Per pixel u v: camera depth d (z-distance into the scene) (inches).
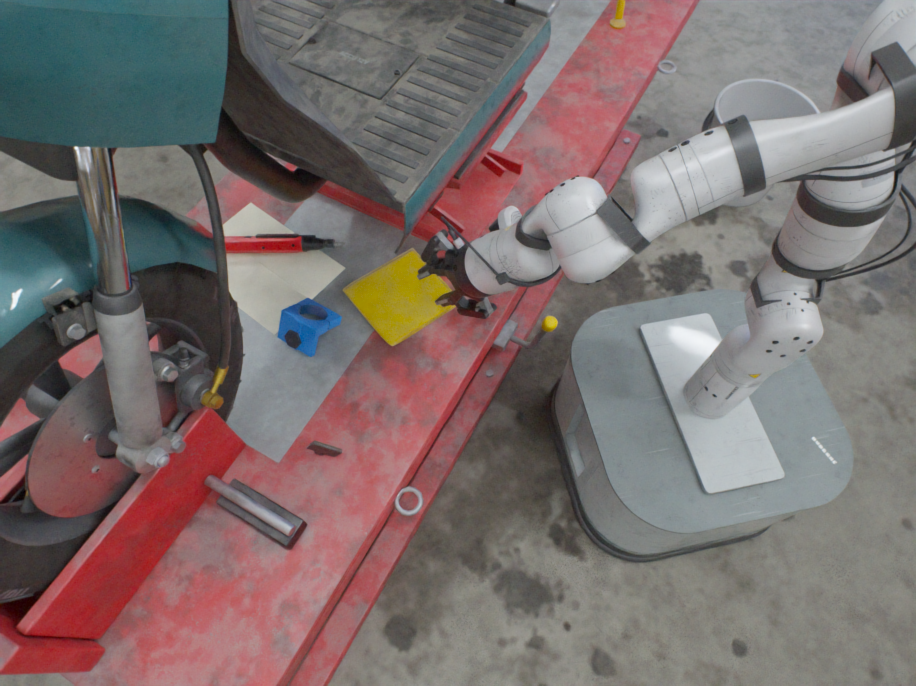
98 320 19.96
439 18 33.13
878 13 19.39
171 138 14.96
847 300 62.21
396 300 37.53
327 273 39.54
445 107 29.68
